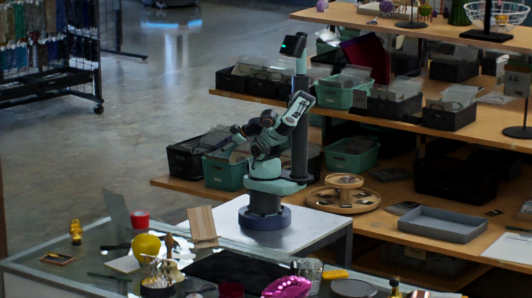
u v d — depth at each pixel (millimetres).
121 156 7671
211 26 11053
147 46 10341
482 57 6520
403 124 5558
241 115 8503
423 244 5171
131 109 8621
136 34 10747
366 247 6046
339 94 5724
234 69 6136
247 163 5682
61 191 7083
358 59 6062
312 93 5825
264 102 5927
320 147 6357
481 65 6359
